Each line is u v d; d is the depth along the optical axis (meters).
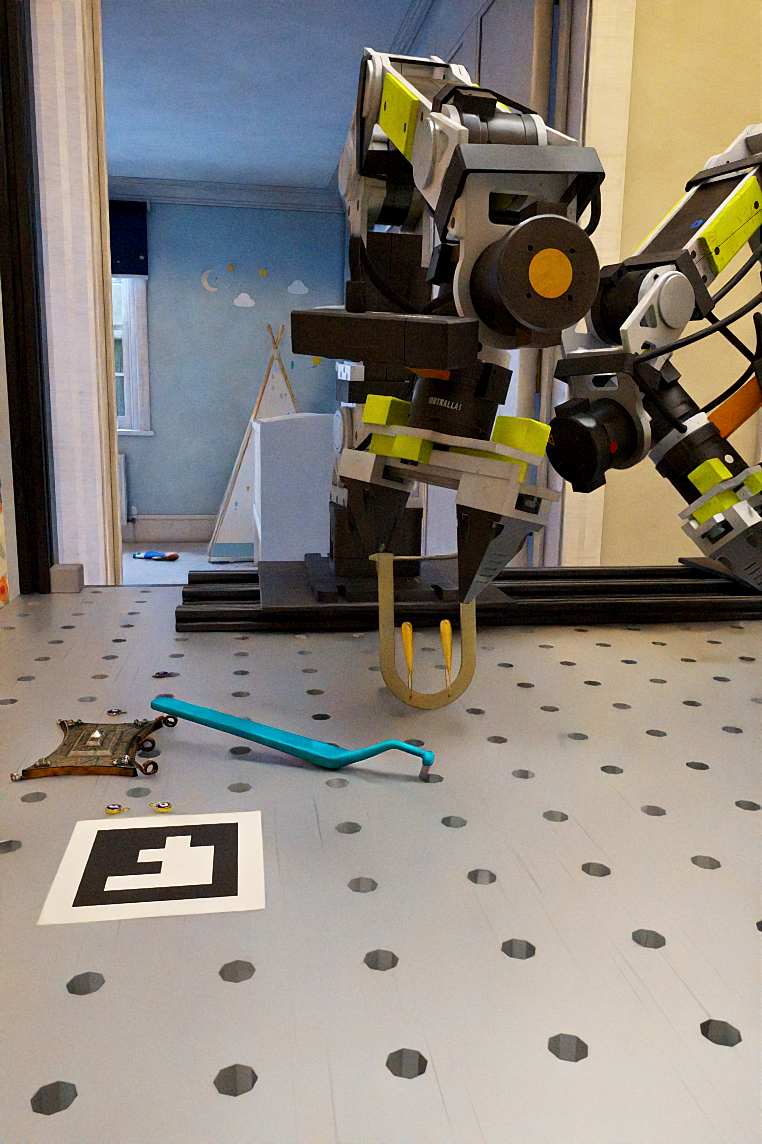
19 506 0.884
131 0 3.239
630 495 1.754
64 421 1.526
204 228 5.987
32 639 0.727
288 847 0.388
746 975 0.305
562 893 0.355
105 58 3.783
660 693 0.613
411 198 0.752
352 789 0.449
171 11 3.324
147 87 4.117
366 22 3.389
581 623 0.813
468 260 0.513
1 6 0.806
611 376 0.750
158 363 6.100
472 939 0.323
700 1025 0.280
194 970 0.302
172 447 6.221
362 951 0.315
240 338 6.162
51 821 0.409
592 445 0.694
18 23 0.805
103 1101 0.245
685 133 1.638
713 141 1.650
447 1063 0.261
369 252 0.761
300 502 4.167
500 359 0.559
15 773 0.451
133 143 4.994
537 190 0.517
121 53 3.726
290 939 0.321
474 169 0.488
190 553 5.855
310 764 0.480
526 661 0.687
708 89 1.630
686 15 1.598
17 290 0.852
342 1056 0.263
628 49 1.571
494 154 0.497
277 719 0.549
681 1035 0.275
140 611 0.833
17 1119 0.238
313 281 6.174
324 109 4.377
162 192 5.879
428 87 0.634
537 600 0.816
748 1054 0.267
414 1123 0.239
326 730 0.531
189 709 0.496
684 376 1.727
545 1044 0.270
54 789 0.443
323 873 0.367
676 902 0.350
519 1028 0.277
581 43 1.594
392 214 0.764
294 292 6.165
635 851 0.390
